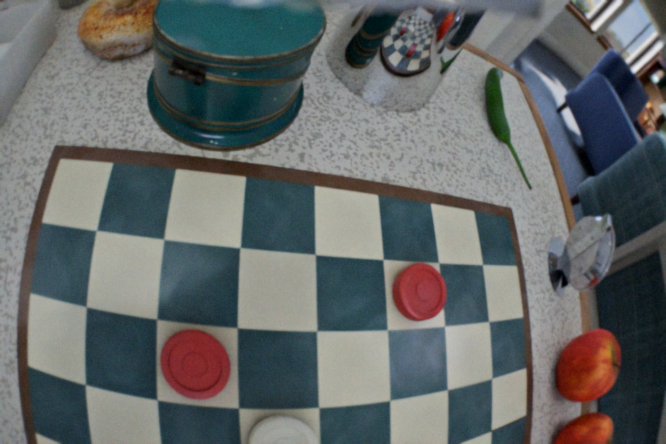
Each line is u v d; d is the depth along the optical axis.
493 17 0.902
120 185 0.159
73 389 0.110
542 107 2.013
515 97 0.350
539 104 2.009
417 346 0.181
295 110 0.215
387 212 0.208
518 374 0.197
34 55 0.154
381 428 0.156
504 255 0.231
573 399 0.183
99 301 0.134
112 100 0.180
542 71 2.387
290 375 0.154
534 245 0.258
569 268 0.237
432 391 0.173
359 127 0.235
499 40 0.903
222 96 0.158
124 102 0.182
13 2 0.168
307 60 0.171
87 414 0.108
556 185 0.311
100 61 0.186
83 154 0.156
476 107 0.302
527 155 0.306
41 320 0.116
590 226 0.222
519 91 0.364
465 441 0.166
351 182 0.208
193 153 0.186
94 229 0.145
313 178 0.200
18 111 0.148
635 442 0.640
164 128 0.181
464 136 0.275
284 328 0.162
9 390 0.091
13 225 0.128
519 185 0.280
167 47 0.133
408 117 0.257
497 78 0.293
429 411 0.168
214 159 0.183
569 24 2.435
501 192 0.265
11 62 0.124
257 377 0.148
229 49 0.137
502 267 0.226
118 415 0.115
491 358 0.194
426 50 0.200
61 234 0.136
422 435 0.160
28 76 0.156
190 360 0.133
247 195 0.182
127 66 0.192
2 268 0.116
